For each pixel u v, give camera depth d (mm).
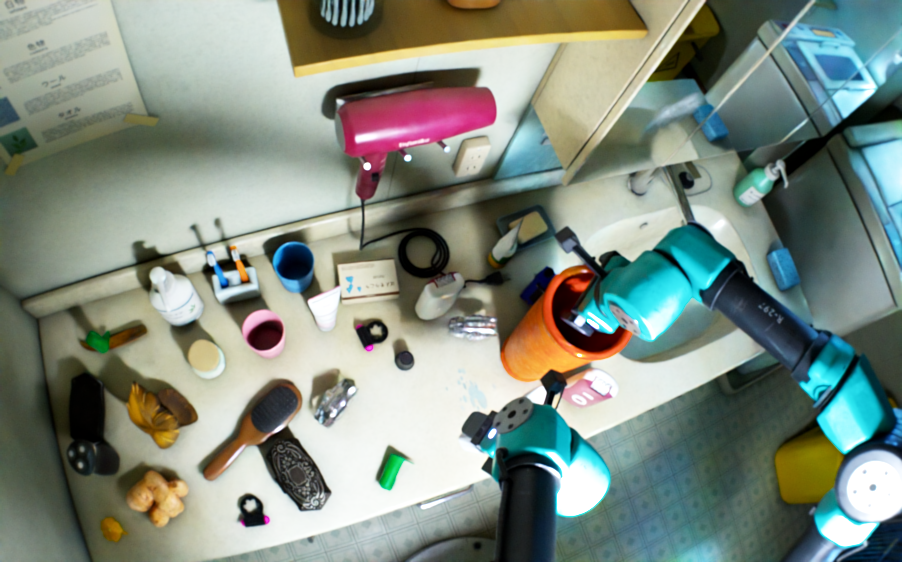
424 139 705
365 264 1041
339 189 945
